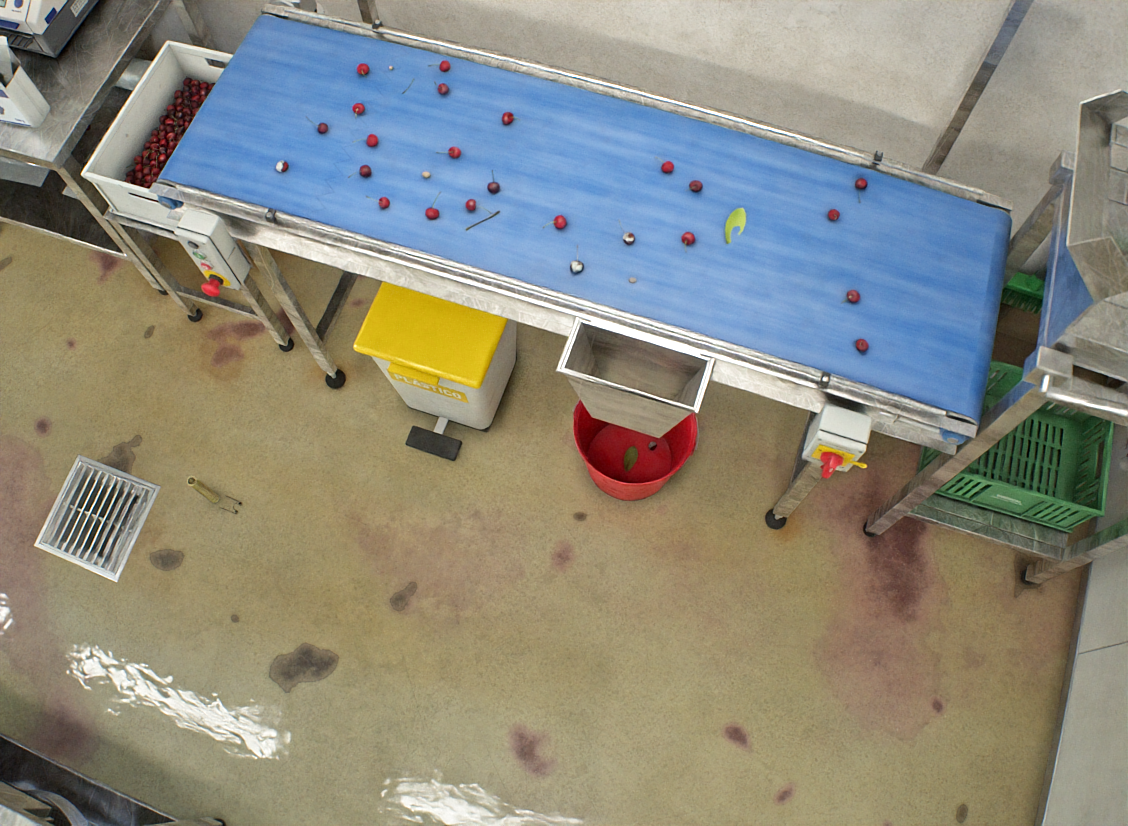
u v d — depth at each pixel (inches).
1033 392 57.91
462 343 82.84
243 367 101.75
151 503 96.06
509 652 90.66
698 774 86.35
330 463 97.72
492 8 84.97
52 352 102.56
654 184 70.24
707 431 98.91
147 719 87.94
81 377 101.40
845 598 92.38
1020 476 85.95
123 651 90.37
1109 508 91.45
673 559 93.97
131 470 97.41
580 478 97.09
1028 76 70.86
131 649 90.46
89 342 102.99
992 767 86.04
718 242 68.40
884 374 64.57
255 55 75.29
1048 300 59.58
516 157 71.18
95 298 105.06
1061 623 91.08
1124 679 77.46
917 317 66.18
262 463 97.72
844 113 82.57
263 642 90.89
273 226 69.28
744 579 93.19
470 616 91.94
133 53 83.22
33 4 76.89
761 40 77.90
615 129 72.12
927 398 63.91
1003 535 84.60
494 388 92.00
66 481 96.91
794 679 89.53
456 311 83.98
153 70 81.81
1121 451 92.55
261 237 73.39
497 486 96.80
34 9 76.94
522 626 91.58
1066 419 88.02
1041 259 91.12
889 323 66.01
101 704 88.38
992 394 88.80
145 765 86.29
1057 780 83.01
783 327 65.89
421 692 89.23
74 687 88.94
